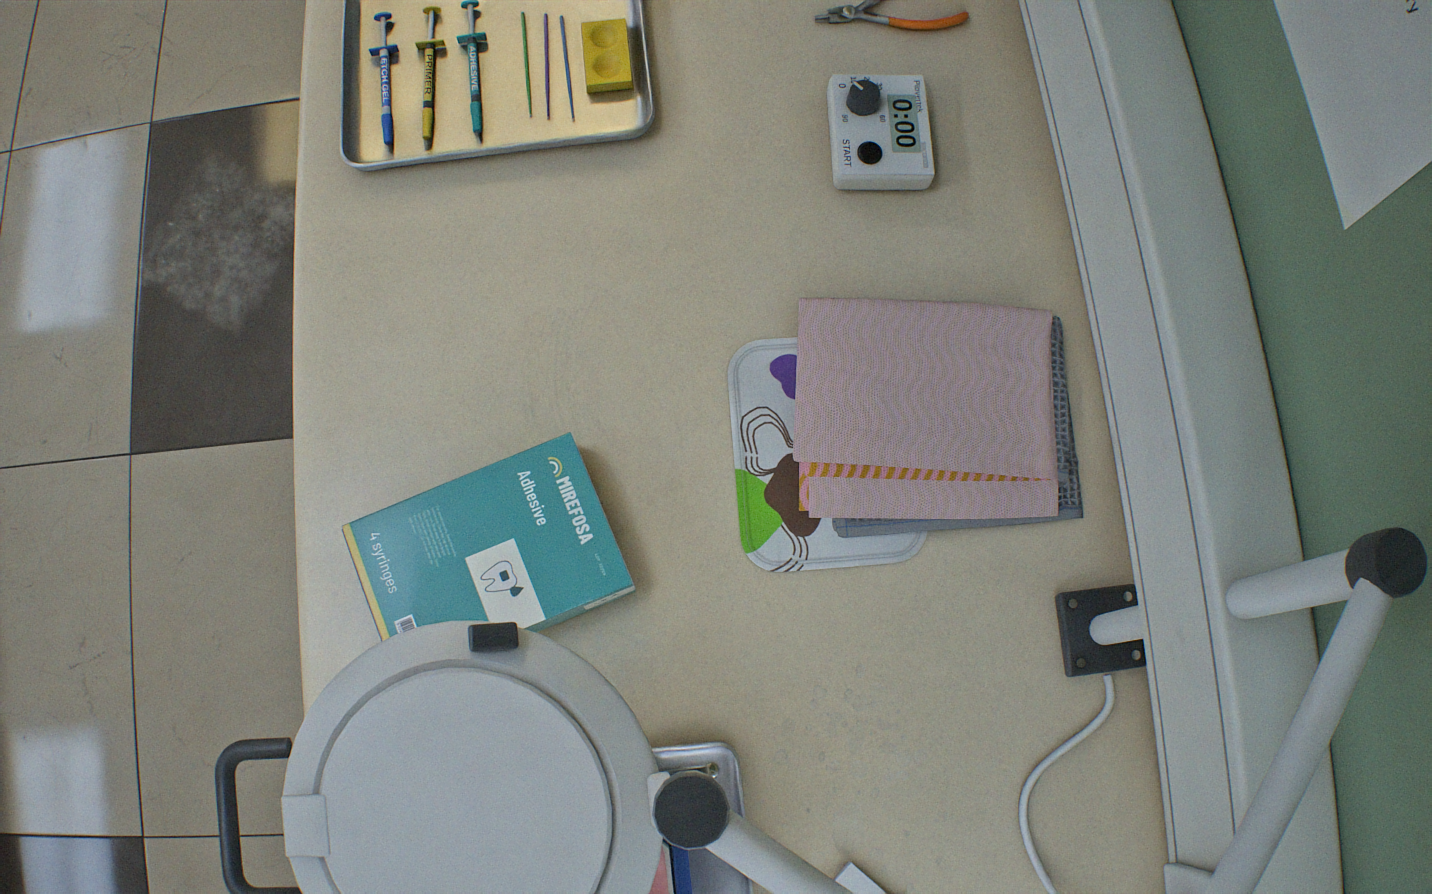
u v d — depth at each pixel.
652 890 0.675
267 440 1.716
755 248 0.840
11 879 1.545
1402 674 0.483
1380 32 0.446
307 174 0.846
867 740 0.764
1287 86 0.535
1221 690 0.564
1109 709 0.765
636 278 0.833
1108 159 0.649
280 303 1.765
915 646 0.779
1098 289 0.690
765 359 0.820
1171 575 0.620
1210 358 0.593
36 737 1.599
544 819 0.472
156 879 1.560
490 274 0.831
